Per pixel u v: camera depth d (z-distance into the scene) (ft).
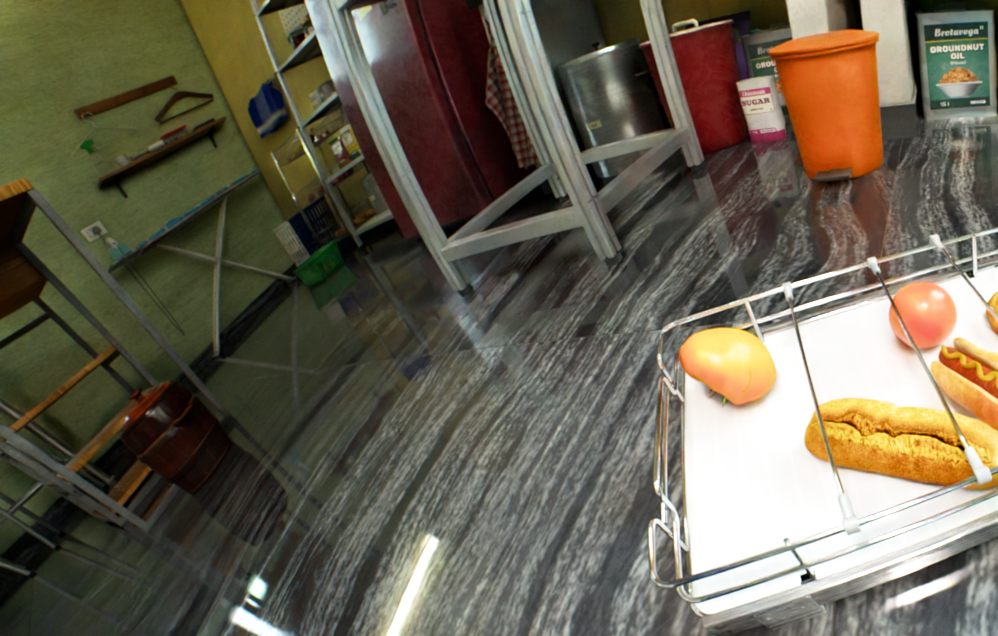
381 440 1.715
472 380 2.075
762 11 4.879
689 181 3.975
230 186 3.006
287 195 4.628
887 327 1.972
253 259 4.133
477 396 1.972
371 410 1.904
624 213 3.597
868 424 1.398
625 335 2.277
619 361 2.119
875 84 3.297
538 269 3.011
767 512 1.351
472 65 3.441
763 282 2.547
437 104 3.094
